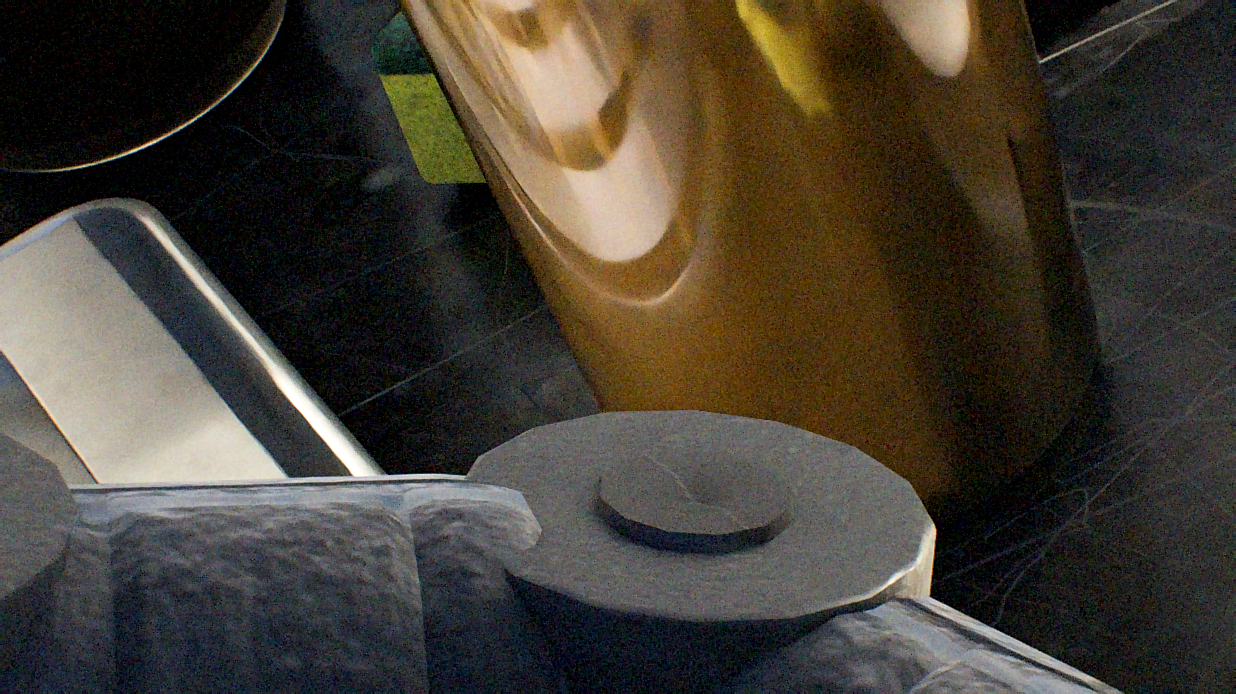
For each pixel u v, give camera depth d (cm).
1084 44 44.2
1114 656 36.2
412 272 45.0
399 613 9.6
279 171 47.6
